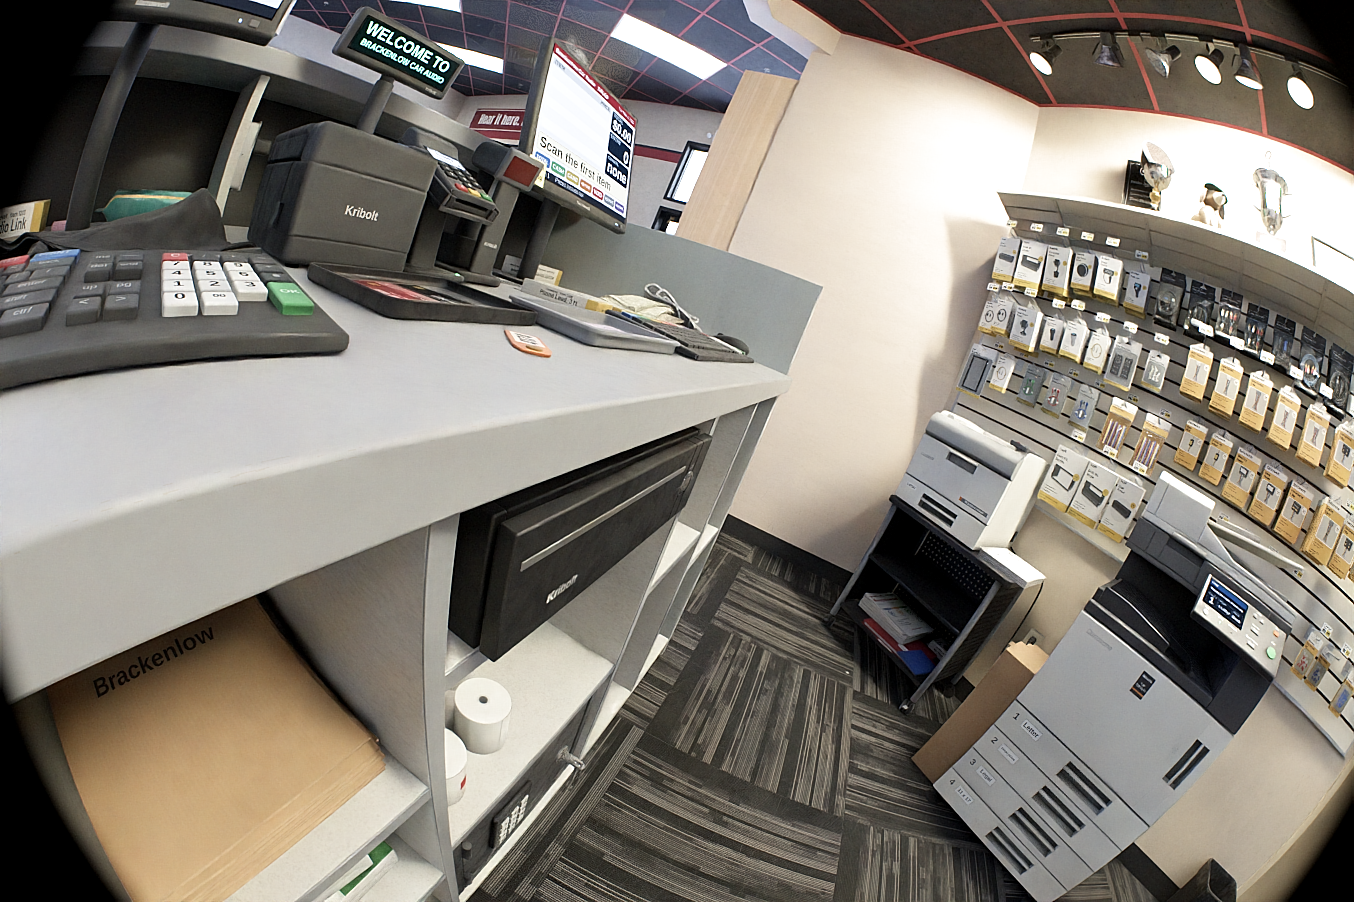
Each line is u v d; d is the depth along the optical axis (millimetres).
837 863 768
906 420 2053
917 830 893
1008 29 1094
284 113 405
